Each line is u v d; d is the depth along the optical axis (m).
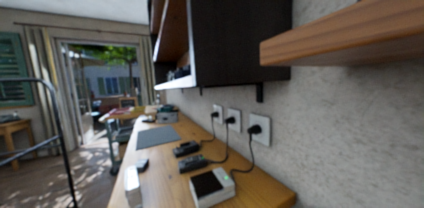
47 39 2.473
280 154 0.379
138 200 0.319
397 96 0.191
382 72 0.200
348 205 0.253
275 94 0.373
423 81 0.171
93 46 3.725
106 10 2.600
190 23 0.213
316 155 0.294
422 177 0.179
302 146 0.320
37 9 2.440
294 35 0.110
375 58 0.141
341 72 0.242
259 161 0.458
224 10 0.232
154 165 0.507
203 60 0.224
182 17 0.521
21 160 2.569
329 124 0.267
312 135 0.297
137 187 0.315
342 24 0.083
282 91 0.353
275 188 0.362
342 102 0.245
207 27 0.221
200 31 0.217
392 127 0.197
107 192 1.615
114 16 2.826
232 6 0.238
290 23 0.308
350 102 0.236
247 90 0.477
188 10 0.215
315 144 0.294
